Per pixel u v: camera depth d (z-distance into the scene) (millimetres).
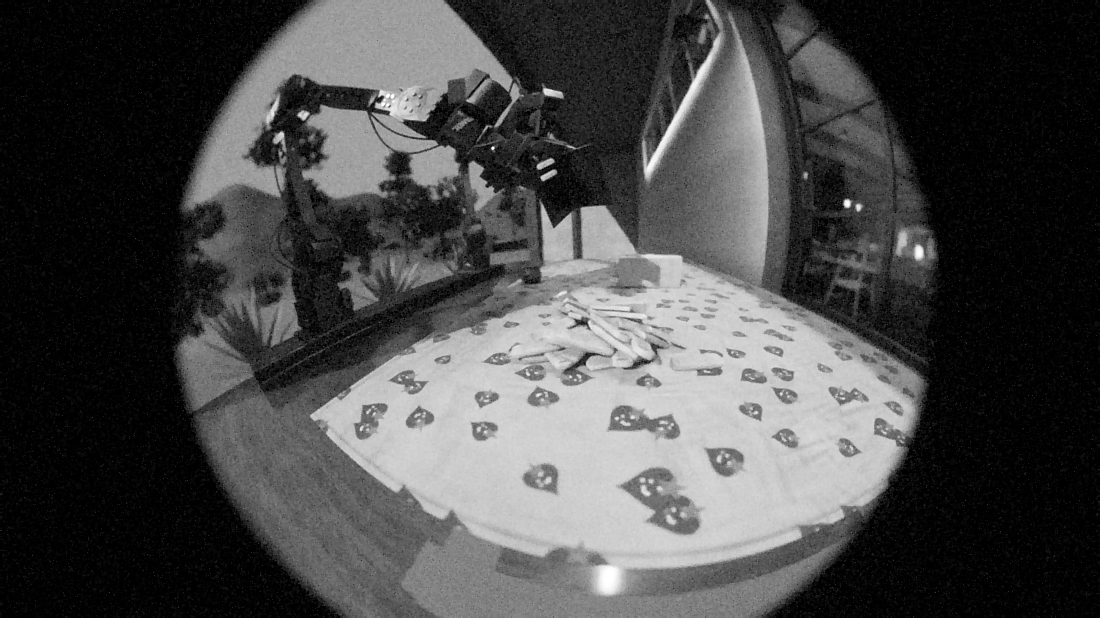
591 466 133
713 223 1083
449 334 373
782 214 556
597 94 2145
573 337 252
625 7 763
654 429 158
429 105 199
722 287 572
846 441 65
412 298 507
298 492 62
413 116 202
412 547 65
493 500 107
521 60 1465
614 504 101
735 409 155
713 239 1104
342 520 63
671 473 115
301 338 246
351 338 331
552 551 75
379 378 233
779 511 56
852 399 95
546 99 315
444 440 155
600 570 62
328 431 132
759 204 622
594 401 203
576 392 218
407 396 206
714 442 130
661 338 285
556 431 169
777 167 505
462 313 486
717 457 116
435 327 409
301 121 201
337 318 314
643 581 51
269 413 118
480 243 842
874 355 122
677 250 1866
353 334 337
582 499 108
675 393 197
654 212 2822
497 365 275
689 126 1158
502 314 464
